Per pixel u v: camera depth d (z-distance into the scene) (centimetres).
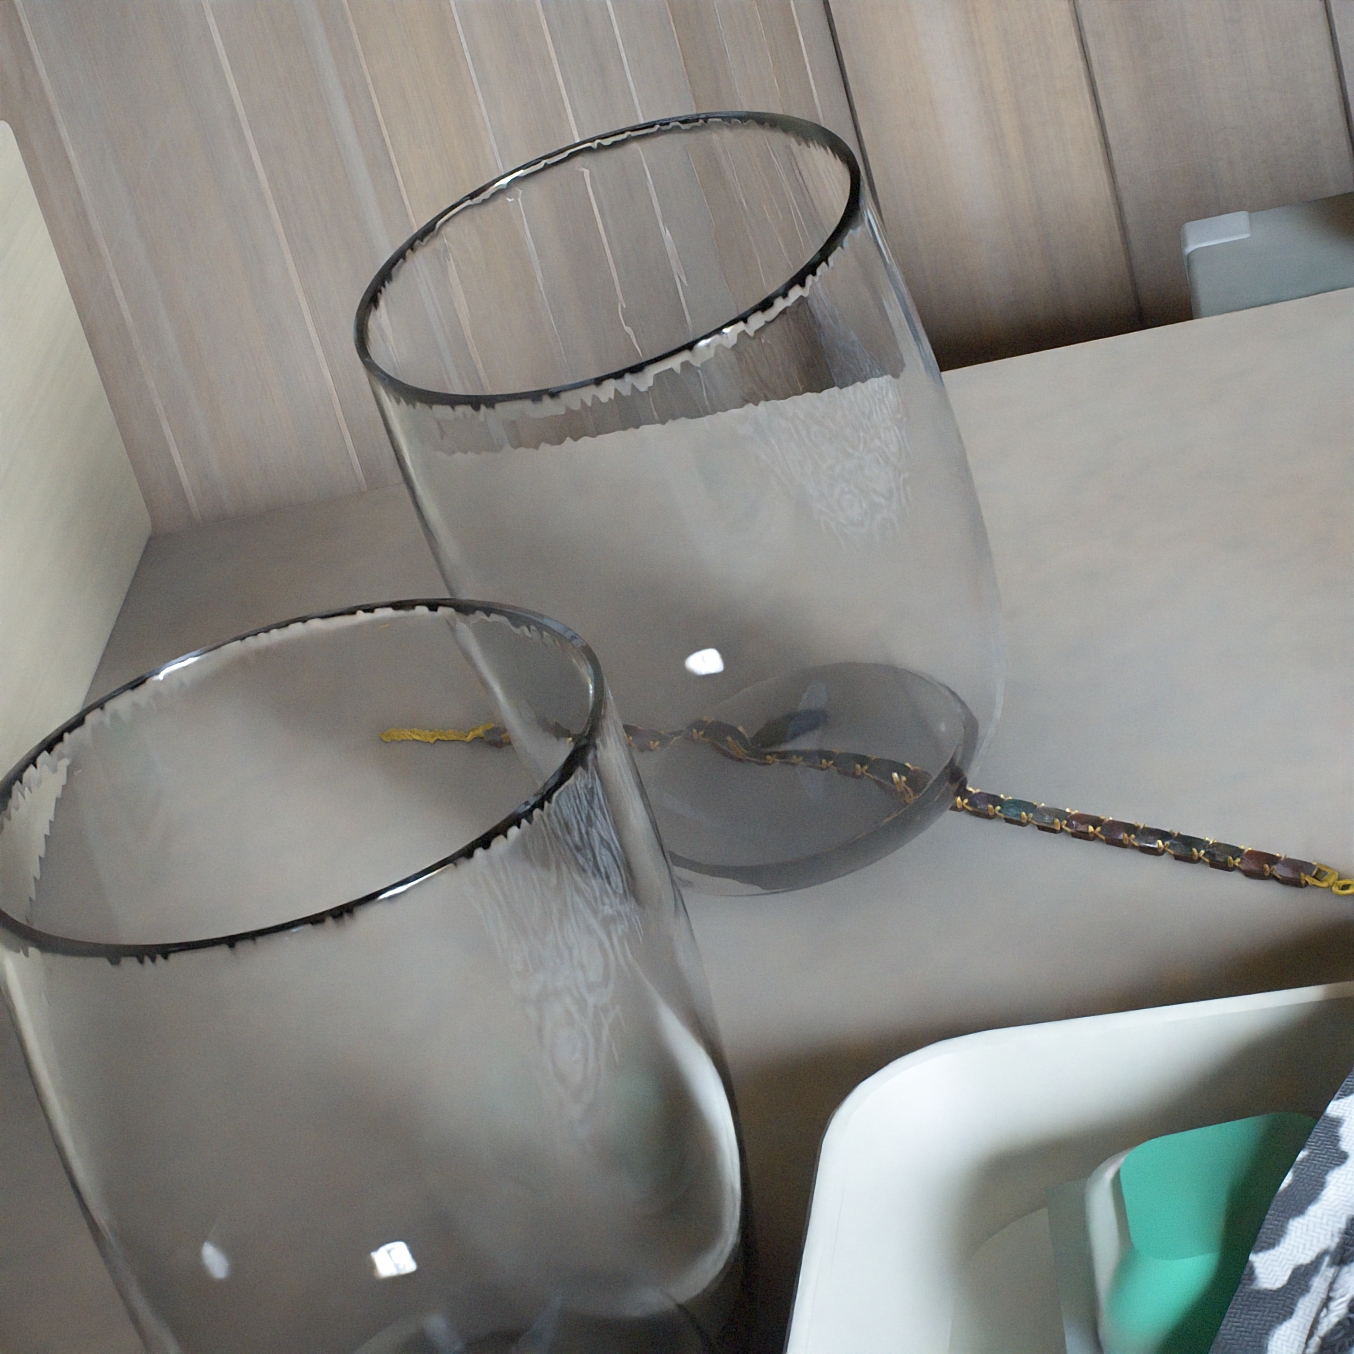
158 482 87.7
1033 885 59.6
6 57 83.0
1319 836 58.8
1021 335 241.8
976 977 57.9
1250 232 169.1
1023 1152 52.5
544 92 141.7
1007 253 239.3
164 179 92.9
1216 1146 48.6
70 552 74.0
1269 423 71.0
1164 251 238.5
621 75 158.3
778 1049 57.6
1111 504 69.8
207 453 92.0
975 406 74.7
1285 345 73.6
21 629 70.5
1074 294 240.3
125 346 87.3
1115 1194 48.4
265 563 76.8
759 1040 57.9
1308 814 59.4
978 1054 52.5
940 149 236.4
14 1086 62.2
